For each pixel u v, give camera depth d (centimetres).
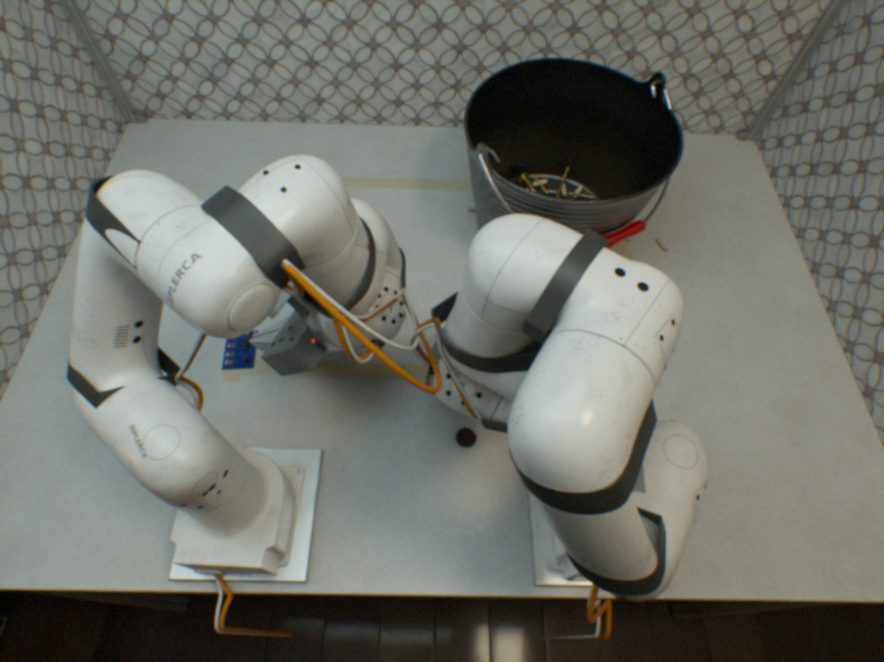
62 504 73.0
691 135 114.6
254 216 38.3
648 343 34.4
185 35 97.5
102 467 75.6
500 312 39.9
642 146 90.5
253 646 134.0
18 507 72.6
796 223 100.6
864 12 85.7
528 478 35.0
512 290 37.8
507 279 37.6
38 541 70.5
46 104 88.5
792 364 86.9
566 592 69.1
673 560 44.3
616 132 94.3
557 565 68.8
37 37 86.1
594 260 36.8
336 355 85.6
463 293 42.6
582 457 31.5
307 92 107.3
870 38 84.4
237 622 136.6
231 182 104.2
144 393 50.0
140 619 136.4
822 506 75.5
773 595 69.5
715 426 81.1
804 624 139.7
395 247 60.4
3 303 80.5
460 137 112.4
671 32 96.0
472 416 58.7
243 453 68.1
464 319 44.4
